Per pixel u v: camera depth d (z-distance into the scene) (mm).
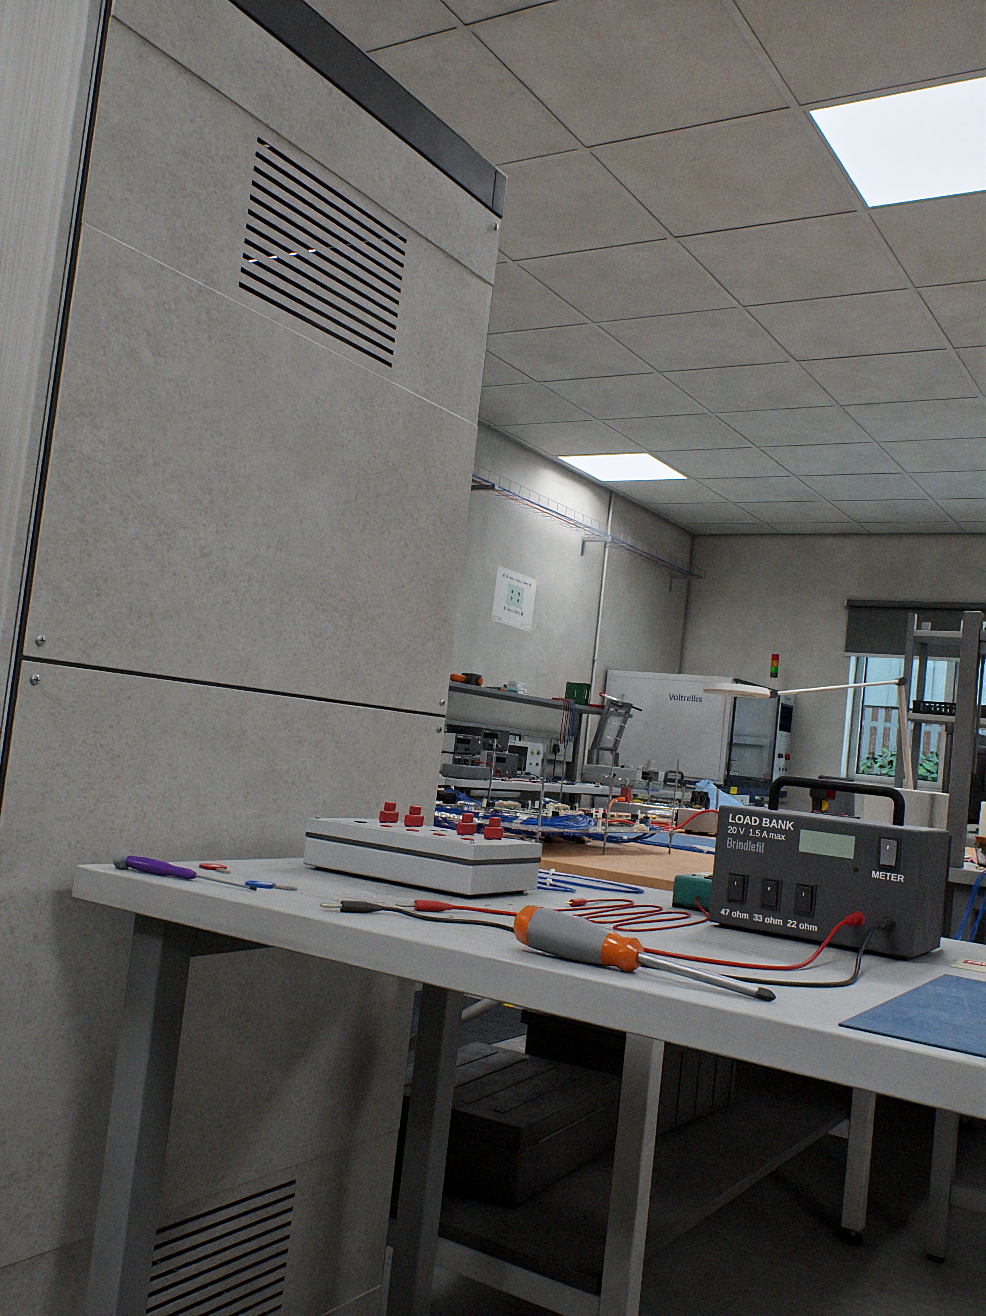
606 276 4189
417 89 3114
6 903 1082
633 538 7851
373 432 1484
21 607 1083
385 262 1490
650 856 1926
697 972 822
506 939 937
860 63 2794
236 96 1265
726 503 7525
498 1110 1862
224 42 1247
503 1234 1696
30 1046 1112
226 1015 1323
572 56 2893
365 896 1094
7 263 1127
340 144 1405
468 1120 1838
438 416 1597
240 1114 1350
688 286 4198
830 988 874
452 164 1593
